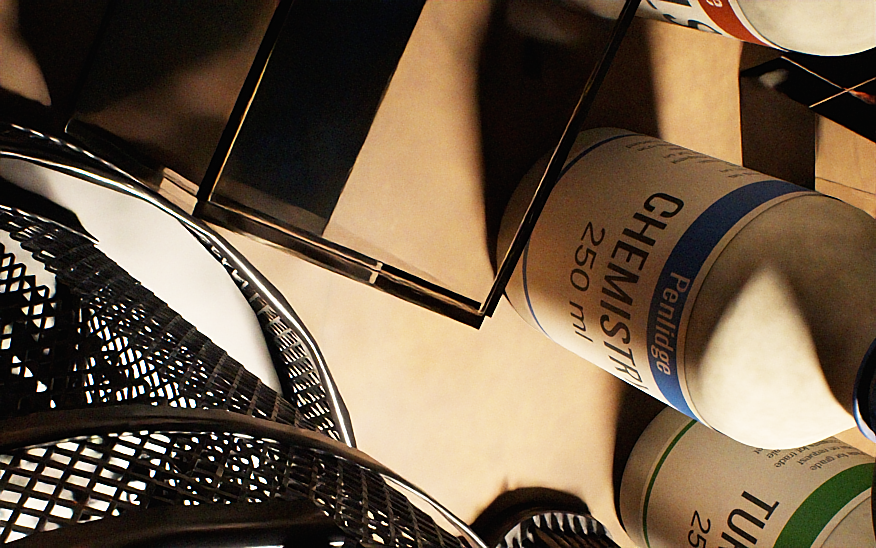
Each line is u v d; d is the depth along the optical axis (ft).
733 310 1.057
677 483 1.426
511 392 1.386
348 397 1.290
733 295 1.058
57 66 1.042
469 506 1.416
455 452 1.380
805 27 0.975
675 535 1.431
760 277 1.050
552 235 1.225
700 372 1.090
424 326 1.302
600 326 1.188
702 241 1.094
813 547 1.287
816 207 1.075
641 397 1.478
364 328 1.269
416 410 1.335
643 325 1.133
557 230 1.221
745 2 0.984
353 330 1.264
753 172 1.160
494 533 1.421
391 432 1.331
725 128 1.391
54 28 1.030
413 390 1.324
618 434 1.482
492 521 1.434
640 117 1.333
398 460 1.348
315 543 0.562
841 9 0.956
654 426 1.477
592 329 1.201
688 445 1.434
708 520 1.388
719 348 1.068
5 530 0.544
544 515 1.425
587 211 1.198
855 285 1.043
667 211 1.136
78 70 1.051
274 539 0.551
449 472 1.386
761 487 1.353
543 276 1.240
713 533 1.382
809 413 1.072
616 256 1.157
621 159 1.216
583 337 1.225
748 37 1.035
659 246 1.123
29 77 1.035
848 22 0.967
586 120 1.303
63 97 1.053
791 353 1.048
